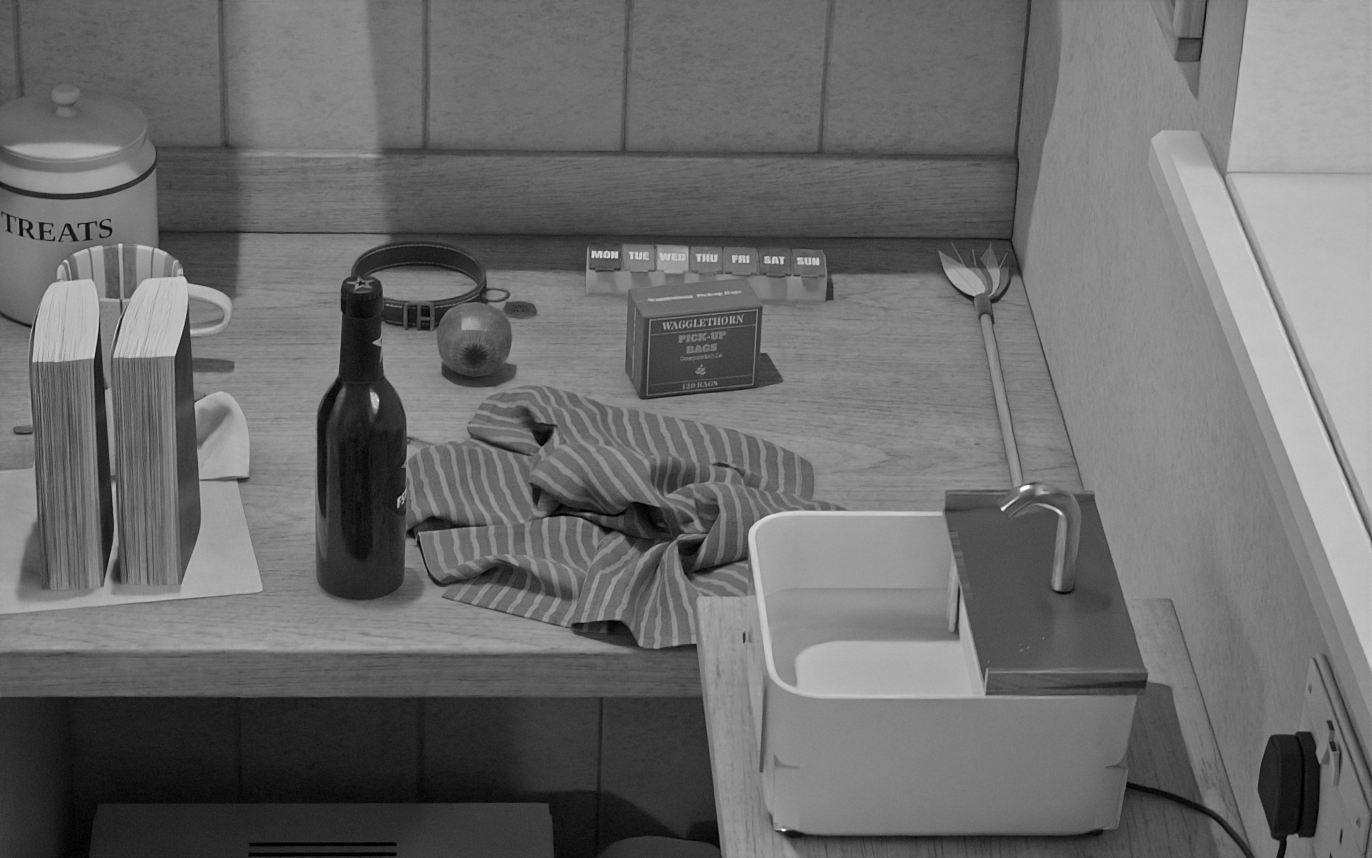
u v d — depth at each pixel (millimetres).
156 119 2995
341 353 2507
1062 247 2848
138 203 2862
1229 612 2270
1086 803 2188
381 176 3016
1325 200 2257
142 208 2869
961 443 2795
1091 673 2139
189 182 3009
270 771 3314
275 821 3205
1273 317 2128
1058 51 2869
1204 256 2194
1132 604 2428
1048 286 2908
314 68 2981
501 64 2989
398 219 3036
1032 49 2987
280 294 2950
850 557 2320
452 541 2625
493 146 3025
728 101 3017
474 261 2971
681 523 2642
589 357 2884
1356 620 1861
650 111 3017
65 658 2519
